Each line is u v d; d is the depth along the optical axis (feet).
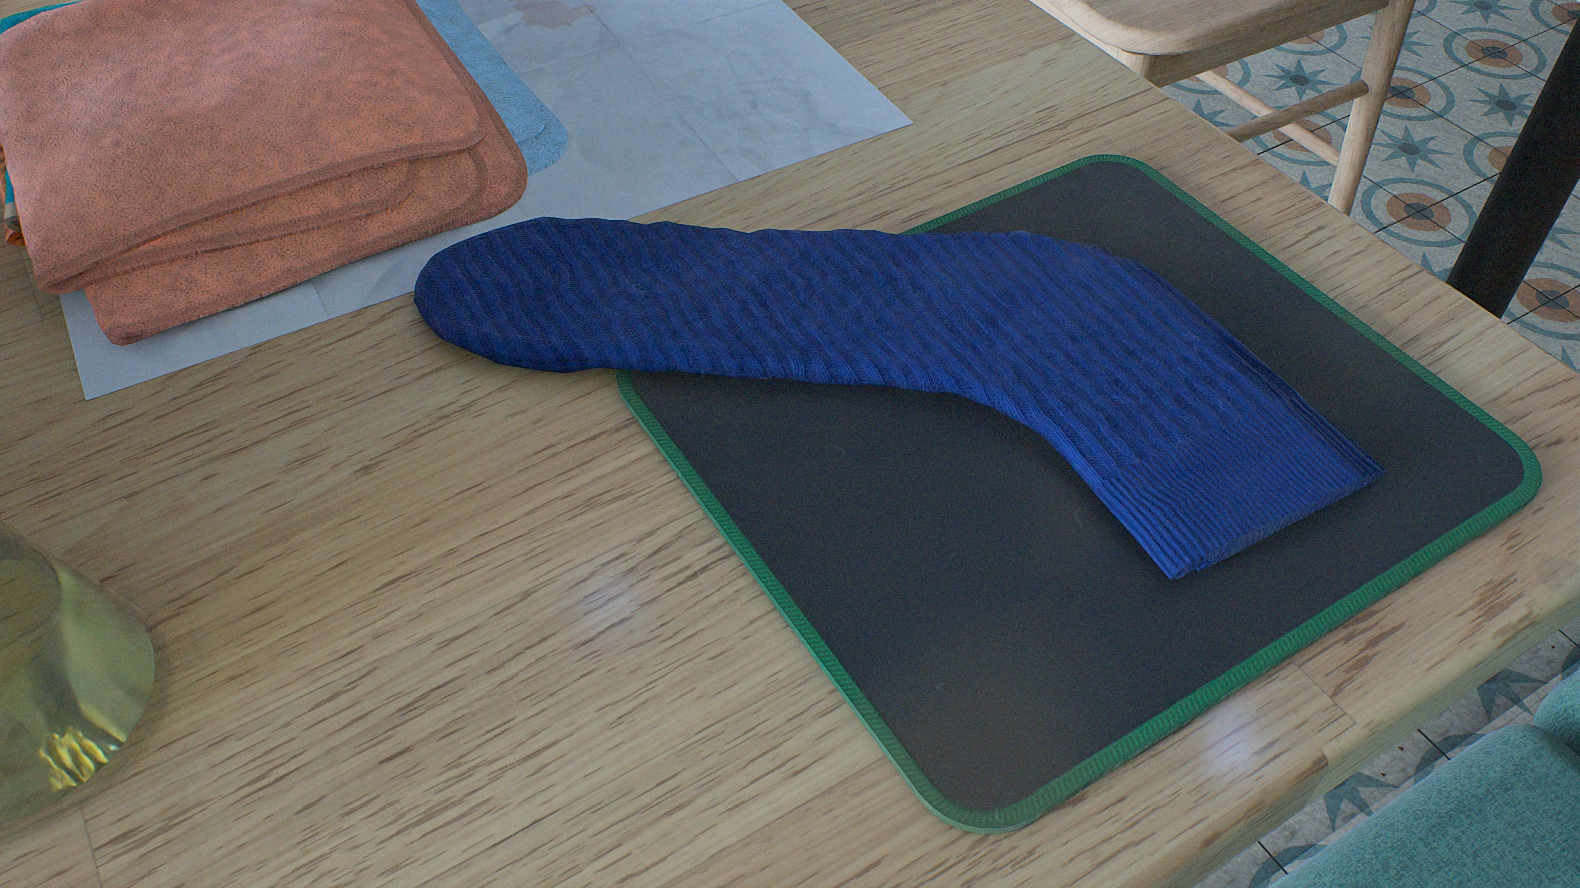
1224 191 1.473
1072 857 0.939
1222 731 1.007
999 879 0.928
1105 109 1.586
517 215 1.449
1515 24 6.378
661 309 1.282
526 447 1.213
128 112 1.391
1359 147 4.385
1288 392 1.220
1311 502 1.111
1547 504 1.160
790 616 1.071
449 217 1.420
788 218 1.444
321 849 0.946
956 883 0.926
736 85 1.625
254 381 1.275
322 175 1.383
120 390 1.267
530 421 1.236
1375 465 1.157
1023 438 1.204
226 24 1.513
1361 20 6.412
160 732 1.012
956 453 1.192
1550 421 1.228
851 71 1.645
